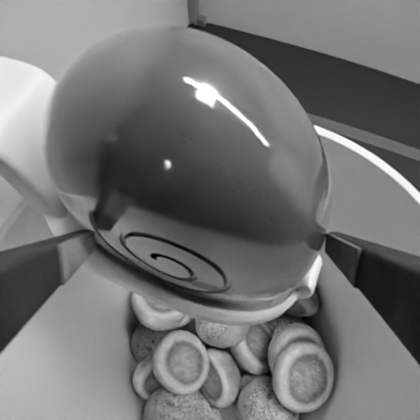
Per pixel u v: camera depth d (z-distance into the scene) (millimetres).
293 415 363
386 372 263
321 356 354
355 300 322
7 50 337
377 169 209
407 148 622
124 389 409
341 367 357
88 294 325
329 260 340
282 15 675
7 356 208
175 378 385
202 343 422
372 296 83
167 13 647
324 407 356
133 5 527
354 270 93
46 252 85
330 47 700
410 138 631
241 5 690
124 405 382
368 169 215
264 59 714
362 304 310
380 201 226
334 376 369
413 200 200
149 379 417
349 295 332
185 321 442
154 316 397
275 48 726
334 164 233
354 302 325
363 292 89
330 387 350
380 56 668
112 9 480
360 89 679
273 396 371
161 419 370
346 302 343
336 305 369
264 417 357
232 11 712
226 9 712
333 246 109
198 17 745
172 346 397
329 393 349
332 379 353
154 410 379
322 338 427
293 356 350
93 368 342
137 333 466
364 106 661
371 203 234
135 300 412
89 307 334
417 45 614
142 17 567
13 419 200
